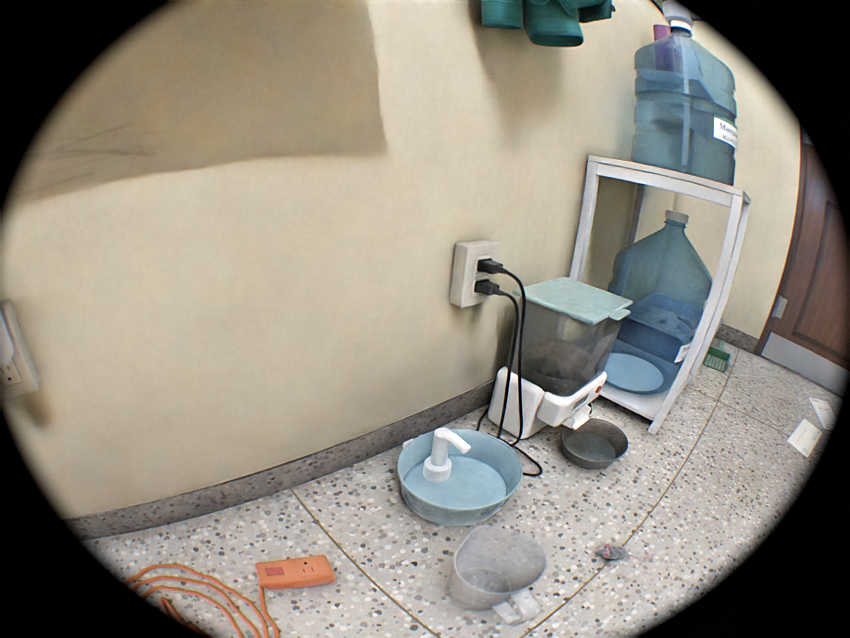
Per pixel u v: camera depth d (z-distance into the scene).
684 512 0.513
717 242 1.188
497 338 0.797
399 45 0.395
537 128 0.618
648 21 0.736
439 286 0.628
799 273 0.907
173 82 0.263
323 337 0.527
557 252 0.815
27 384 0.239
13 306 0.228
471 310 0.704
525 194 0.669
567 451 0.689
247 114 0.336
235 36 0.273
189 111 0.293
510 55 0.506
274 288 0.451
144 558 0.356
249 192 0.381
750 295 1.115
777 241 0.963
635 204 0.971
